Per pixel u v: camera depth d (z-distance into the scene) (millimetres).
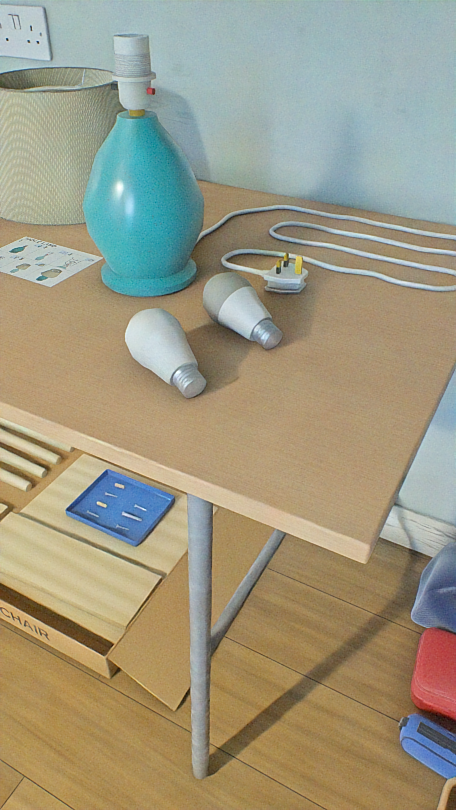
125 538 1367
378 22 893
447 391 1156
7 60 1234
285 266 796
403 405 601
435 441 1228
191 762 1041
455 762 994
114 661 1116
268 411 593
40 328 715
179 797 999
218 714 1105
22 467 1581
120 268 765
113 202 703
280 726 1089
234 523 1395
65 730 1082
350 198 1050
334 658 1191
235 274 698
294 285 781
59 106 901
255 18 970
